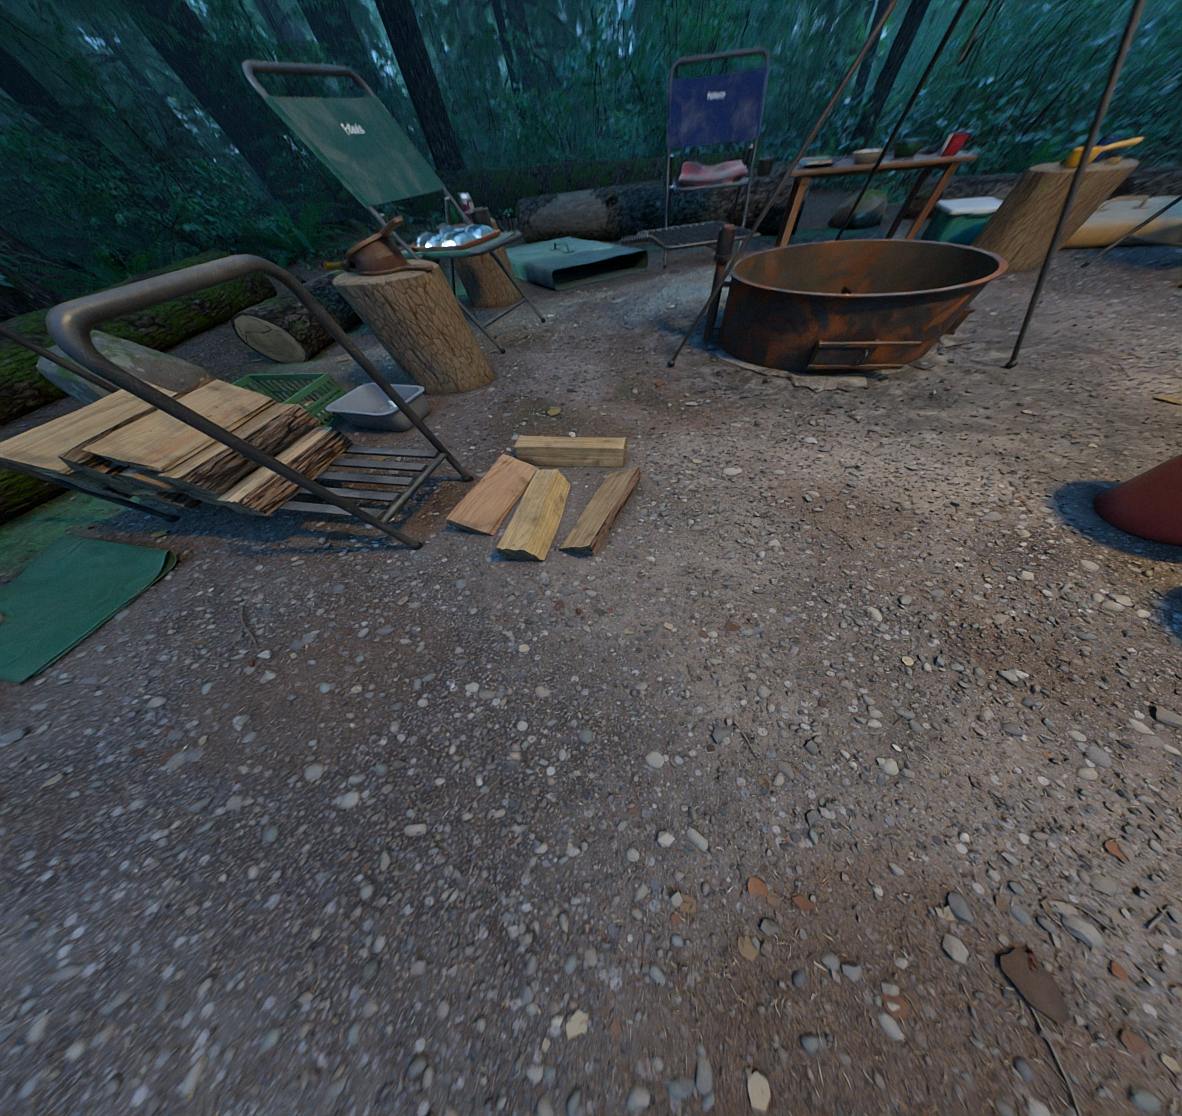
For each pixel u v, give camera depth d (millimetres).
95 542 907
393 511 761
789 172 895
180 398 719
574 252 2298
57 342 335
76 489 830
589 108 5374
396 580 803
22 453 660
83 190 2633
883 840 460
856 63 749
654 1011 387
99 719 651
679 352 1323
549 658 656
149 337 1928
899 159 1811
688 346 1478
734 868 454
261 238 3410
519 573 787
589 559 795
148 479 687
